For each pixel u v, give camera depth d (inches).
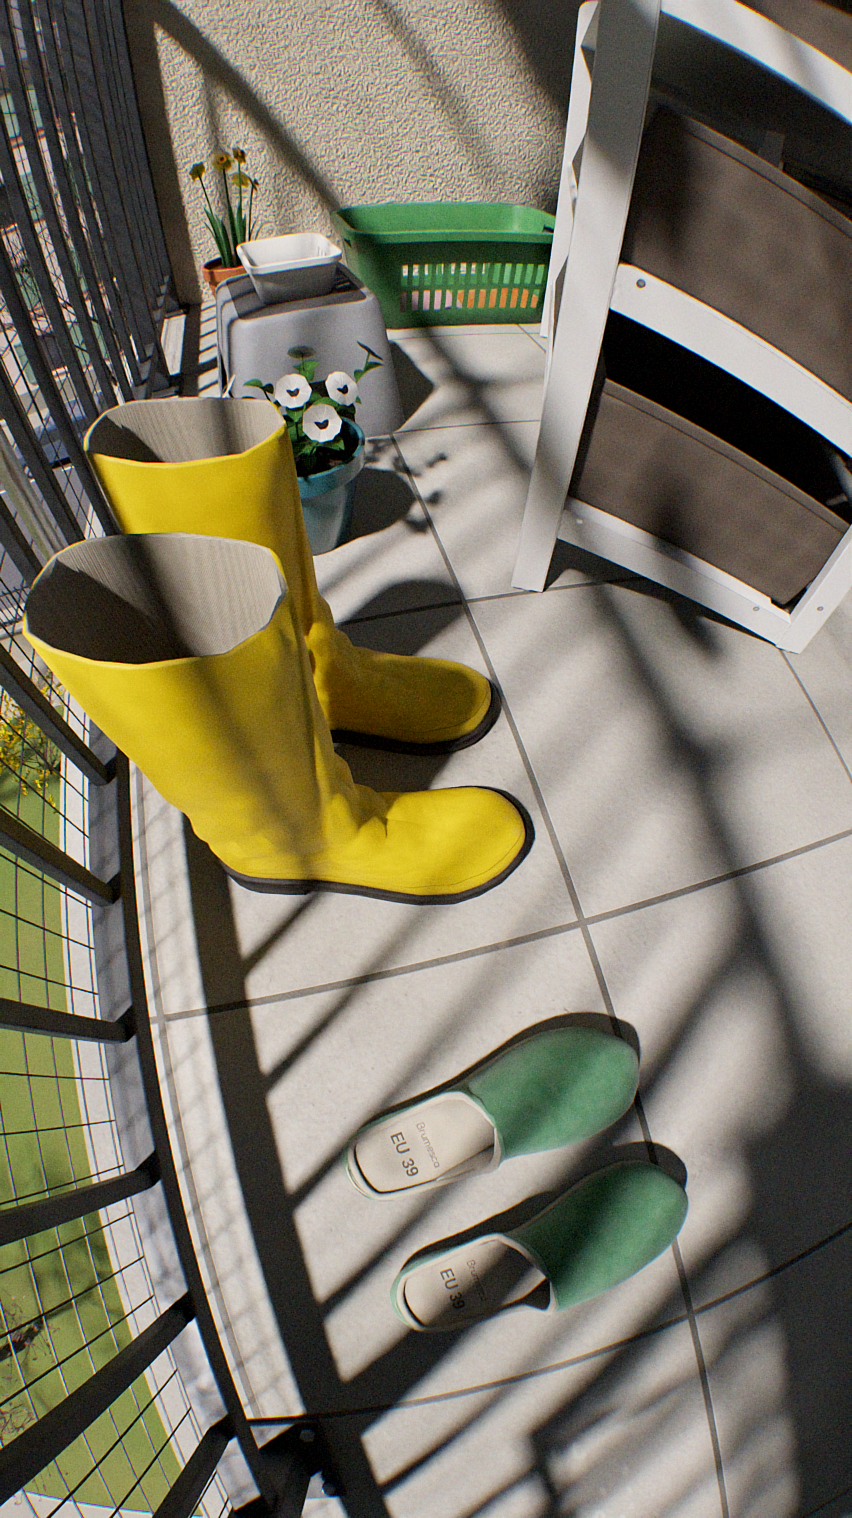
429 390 36.72
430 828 20.25
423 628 26.91
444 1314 14.84
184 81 24.90
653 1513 10.43
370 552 29.12
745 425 26.08
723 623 27.39
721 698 25.40
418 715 22.66
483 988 20.22
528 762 24.00
